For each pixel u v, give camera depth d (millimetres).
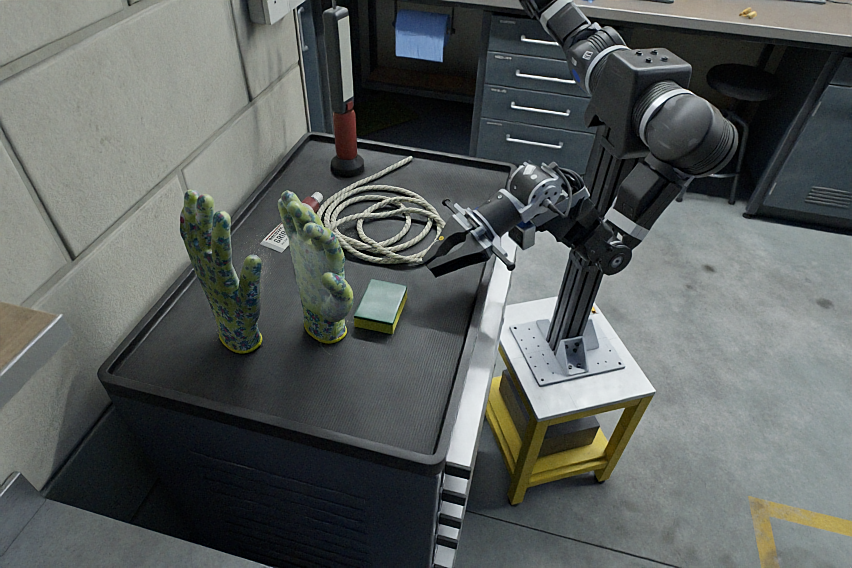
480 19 3197
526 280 2324
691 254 2489
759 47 2933
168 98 771
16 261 588
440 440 641
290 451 692
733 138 836
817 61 2349
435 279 862
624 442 1504
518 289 2282
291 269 868
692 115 815
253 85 980
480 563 1485
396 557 838
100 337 732
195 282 839
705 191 2877
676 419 1842
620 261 919
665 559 1509
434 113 3430
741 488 1669
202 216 611
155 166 772
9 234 574
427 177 1078
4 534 625
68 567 622
